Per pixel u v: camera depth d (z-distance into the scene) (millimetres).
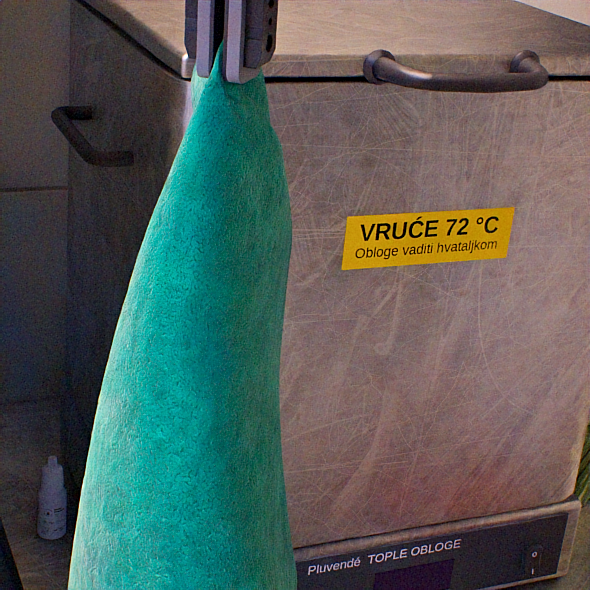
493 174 751
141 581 468
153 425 456
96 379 887
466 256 768
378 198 725
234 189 451
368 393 781
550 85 741
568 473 886
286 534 521
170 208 446
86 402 924
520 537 889
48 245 1084
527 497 878
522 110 741
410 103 707
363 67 685
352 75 686
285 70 667
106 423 475
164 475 458
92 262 870
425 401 803
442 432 820
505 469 858
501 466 855
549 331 822
